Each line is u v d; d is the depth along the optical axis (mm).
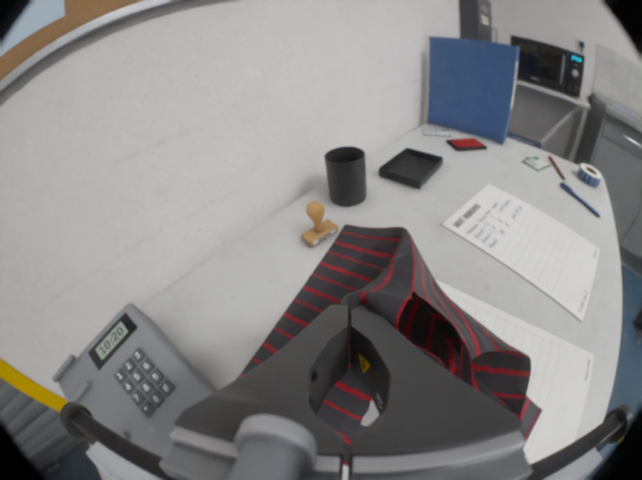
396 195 498
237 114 381
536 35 925
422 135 723
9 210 169
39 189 202
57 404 271
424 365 65
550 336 220
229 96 356
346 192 466
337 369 92
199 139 357
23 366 207
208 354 296
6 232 171
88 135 233
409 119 765
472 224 396
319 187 564
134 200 321
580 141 1091
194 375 245
